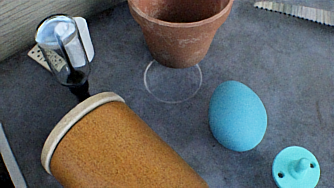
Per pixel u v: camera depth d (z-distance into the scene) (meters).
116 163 0.251
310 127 0.369
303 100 0.386
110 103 0.284
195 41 0.348
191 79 0.400
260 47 0.424
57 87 0.394
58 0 0.393
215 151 0.356
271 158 0.351
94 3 0.432
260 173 0.343
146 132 0.279
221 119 0.317
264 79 0.400
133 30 0.436
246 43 0.427
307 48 0.425
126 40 0.428
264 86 0.395
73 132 0.260
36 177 0.339
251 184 0.338
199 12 0.410
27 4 0.370
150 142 0.271
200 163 0.349
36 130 0.366
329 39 0.434
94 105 0.274
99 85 0.395
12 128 0.367
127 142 0.261
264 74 0.404
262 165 0.348
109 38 0.430
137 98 0.387
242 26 0.441
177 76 0.401
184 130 0.368
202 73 0.404
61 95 0.388
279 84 0.397
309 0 0.470
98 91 0.391
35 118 0.373
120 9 0.455
